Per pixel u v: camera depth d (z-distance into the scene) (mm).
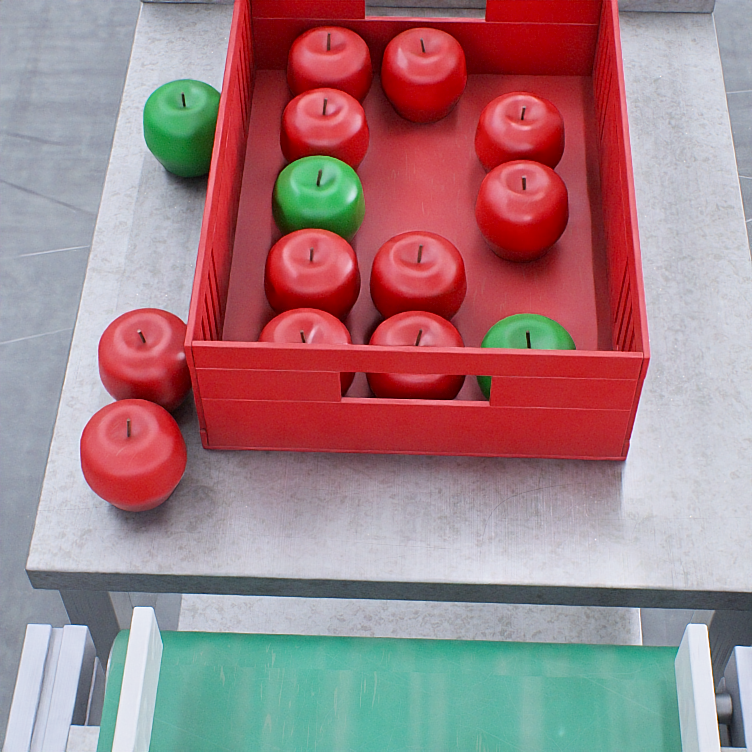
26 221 2260
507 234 1100
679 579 978
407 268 1050
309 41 1198
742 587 974
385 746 903
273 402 994
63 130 2380
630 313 1007
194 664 938
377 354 947
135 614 870
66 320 2141
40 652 950
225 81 1099
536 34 1233
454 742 905
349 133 1144
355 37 1205
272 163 1208
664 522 1005
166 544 998
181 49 1301
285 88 1262
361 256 1146
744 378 1078
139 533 1003
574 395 974
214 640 955
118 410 983
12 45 2506
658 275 1138
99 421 978
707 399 1067
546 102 1156
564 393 973
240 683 929
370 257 1145
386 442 1027
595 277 1131
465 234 1159
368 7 1333
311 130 1140
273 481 1027
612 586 976
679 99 1257
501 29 1231
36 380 2076
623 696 922
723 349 1094
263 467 1034
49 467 1036
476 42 1243
